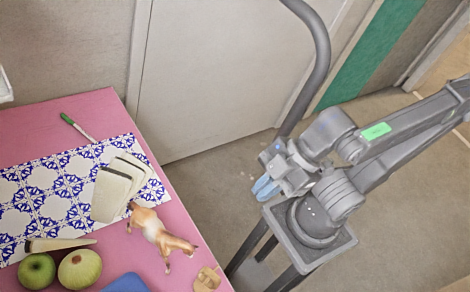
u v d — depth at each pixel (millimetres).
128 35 1248
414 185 2490
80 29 1135
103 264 946
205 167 2125
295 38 1798
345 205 815
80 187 1047
